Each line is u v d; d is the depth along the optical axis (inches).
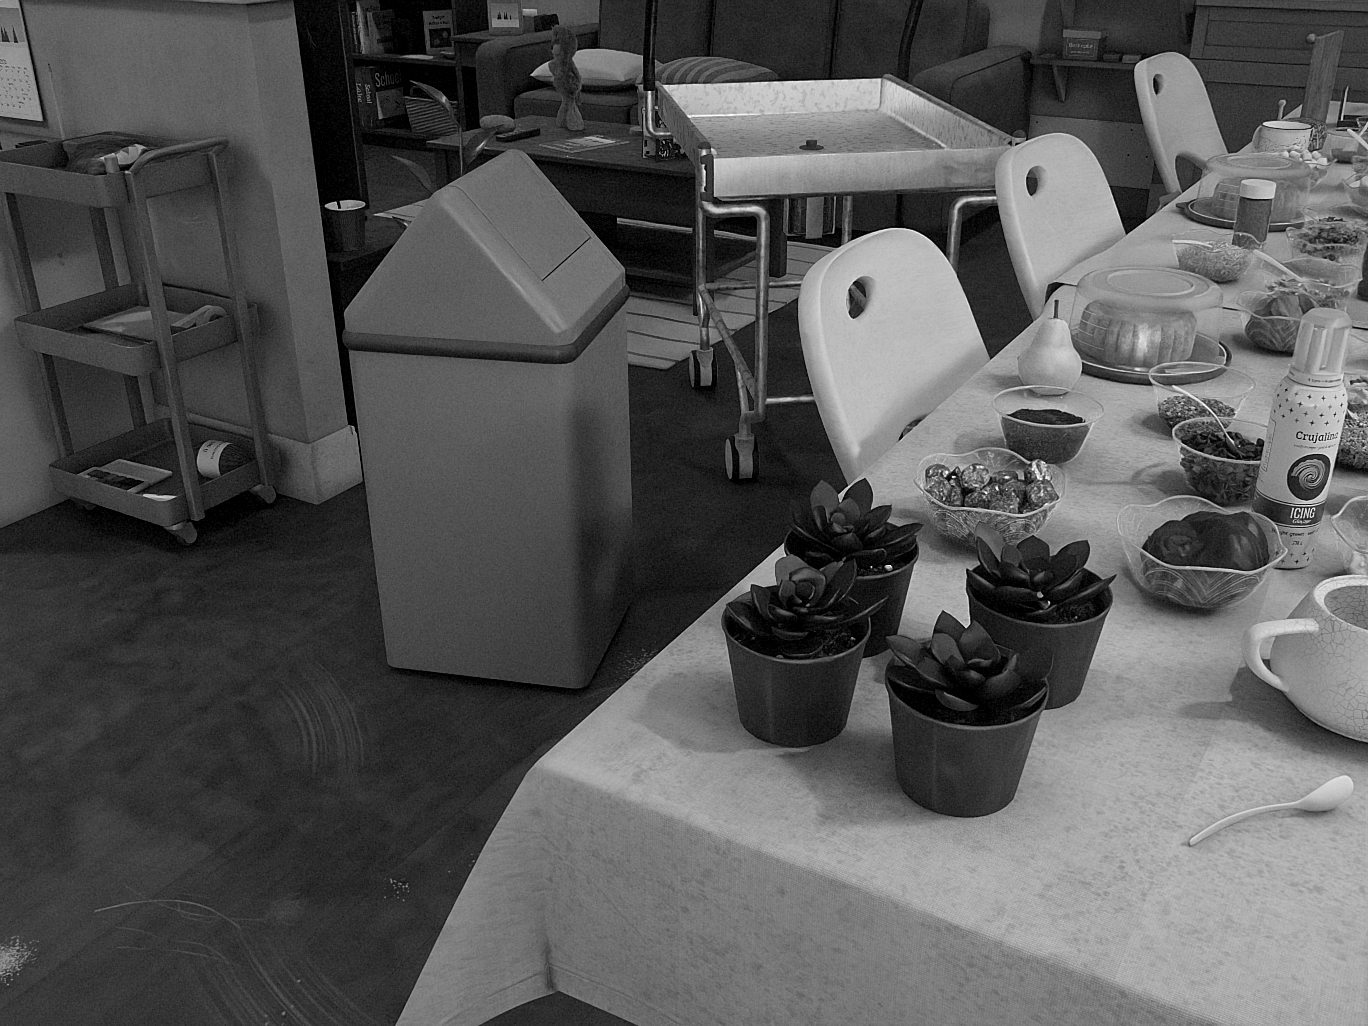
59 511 115.19
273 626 97.33
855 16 204.07
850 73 206.98
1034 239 87.43
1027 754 32.09
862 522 38.81
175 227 112.31
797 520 39.00
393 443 83.35
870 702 36.67
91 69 110.20
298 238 107.97
